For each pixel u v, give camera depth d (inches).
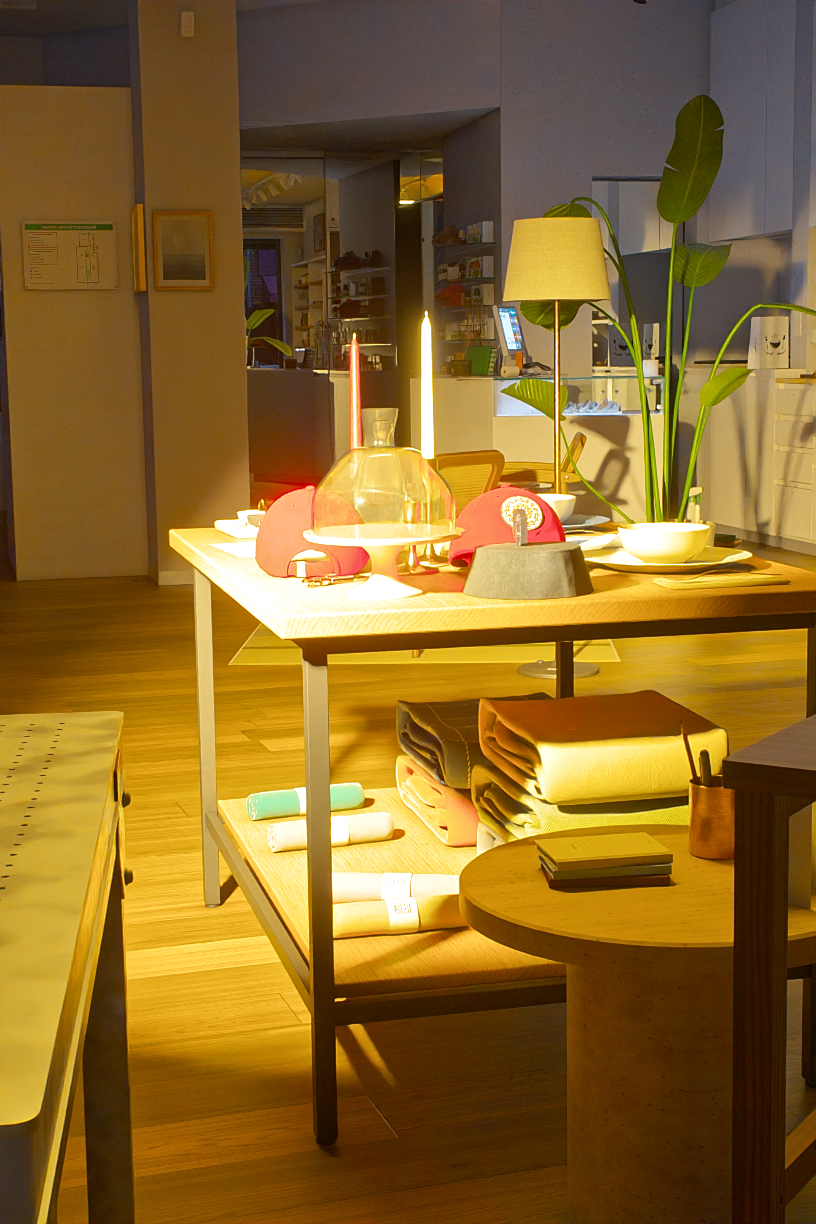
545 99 427.58
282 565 112.04
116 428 362.65
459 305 457.56
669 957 80.88
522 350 424.89
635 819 108.62
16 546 361.12
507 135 426.59
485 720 121.54
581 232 237.46
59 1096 36.01
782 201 401.61
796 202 395.12
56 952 38.89
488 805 117.39
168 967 132.69
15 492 359.70
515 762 112.28
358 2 439.54
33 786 53.89
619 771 107.60
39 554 362.37
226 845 135.29
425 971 104.63
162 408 346.63
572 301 275.82
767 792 62.23
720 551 116.67
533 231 237.87
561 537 111.94
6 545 429.62
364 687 241.51
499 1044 117.04
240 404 350.01
